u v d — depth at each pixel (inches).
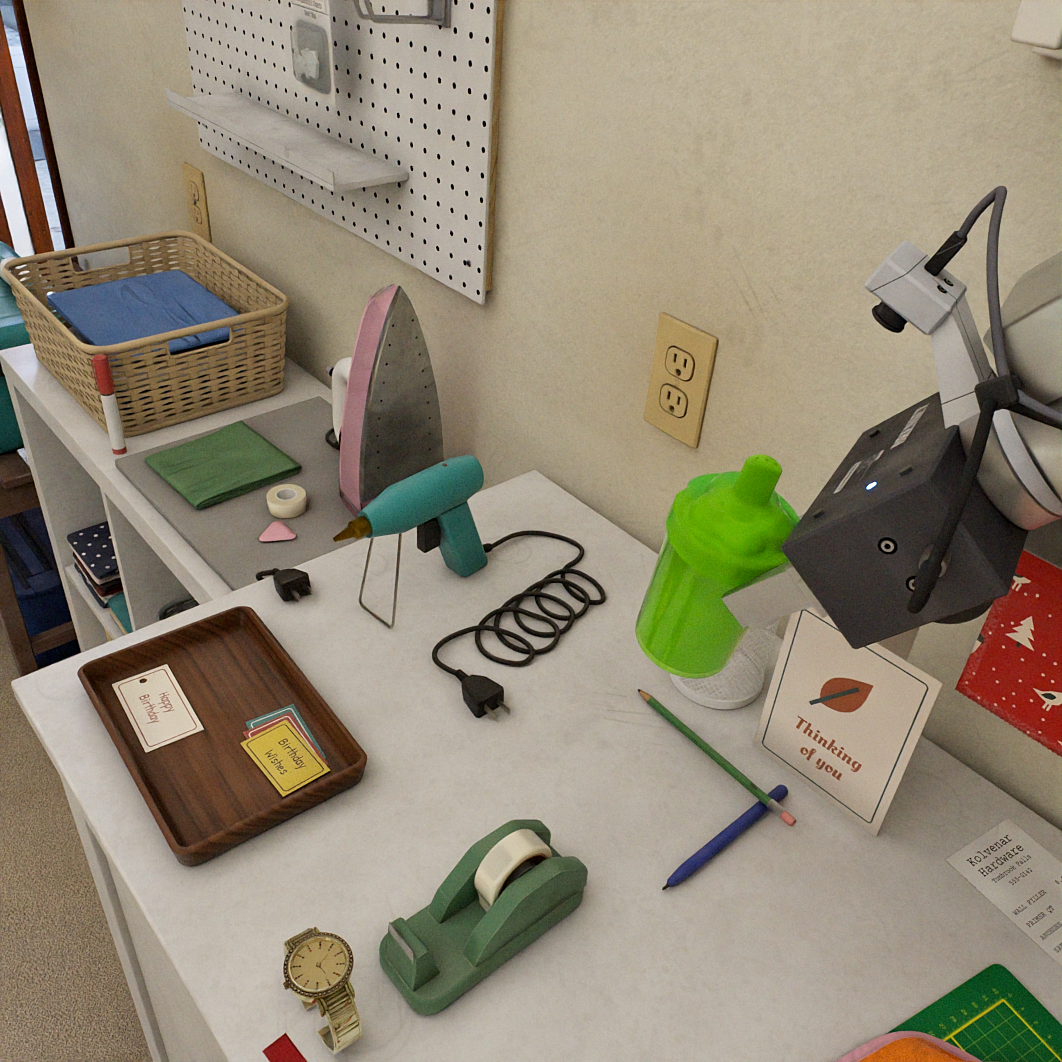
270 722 30.53
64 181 84.08
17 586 76.70
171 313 55.27
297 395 56.12
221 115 49.34
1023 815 29.89
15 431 67.92
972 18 24.47
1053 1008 24.92
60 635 75.76
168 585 55.89
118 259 80.25
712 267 33.44
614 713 32.22
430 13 38.48
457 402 48.56
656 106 32.92
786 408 33.08
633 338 37.54
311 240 54.31
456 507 34.96
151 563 54.40
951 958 25.86
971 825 29.45
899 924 26.58
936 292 16.50
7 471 67.33
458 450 50.03
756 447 34.68
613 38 33.33
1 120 121.24
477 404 47.27
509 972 24.75
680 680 33.51
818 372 31.59
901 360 29.19
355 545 38.64
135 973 38.87
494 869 24.24
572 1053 23.23
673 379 36.36
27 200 127.01
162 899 25.76
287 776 28.86
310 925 25.44
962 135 25.62
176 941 24.85
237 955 24.65
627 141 34.42
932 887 27.60
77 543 63.65
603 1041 23.50
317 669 32.97
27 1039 56.73
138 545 53.28
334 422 48.19
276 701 31.31
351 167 43.67
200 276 61.53
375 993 24.09
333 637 34.29
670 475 38.58
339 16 43.57
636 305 36.82
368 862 27.07
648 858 27.76
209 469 47.92
